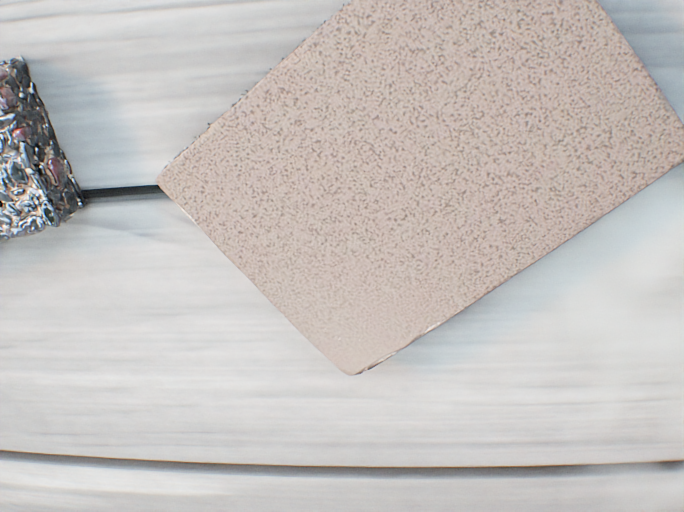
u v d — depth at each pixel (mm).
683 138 147
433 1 143
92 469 237
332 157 161
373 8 146
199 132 177
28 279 204
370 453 214
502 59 146
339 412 209
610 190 155
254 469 228
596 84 145
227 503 234
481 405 200
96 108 178
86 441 230
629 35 152
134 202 190
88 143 183
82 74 174
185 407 217
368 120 156
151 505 240
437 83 150
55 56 173
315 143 160
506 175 157
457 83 150
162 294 199
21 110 170
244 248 175
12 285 206
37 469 242
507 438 204
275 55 166
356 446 214
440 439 208
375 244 169
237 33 165
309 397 208
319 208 167
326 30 149
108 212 190
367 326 179
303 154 162
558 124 150
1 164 172
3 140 168
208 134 163
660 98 144
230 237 174
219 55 168
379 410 206
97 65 173
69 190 185
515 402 198
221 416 216
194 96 173
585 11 139
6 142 168
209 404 215
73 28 169
